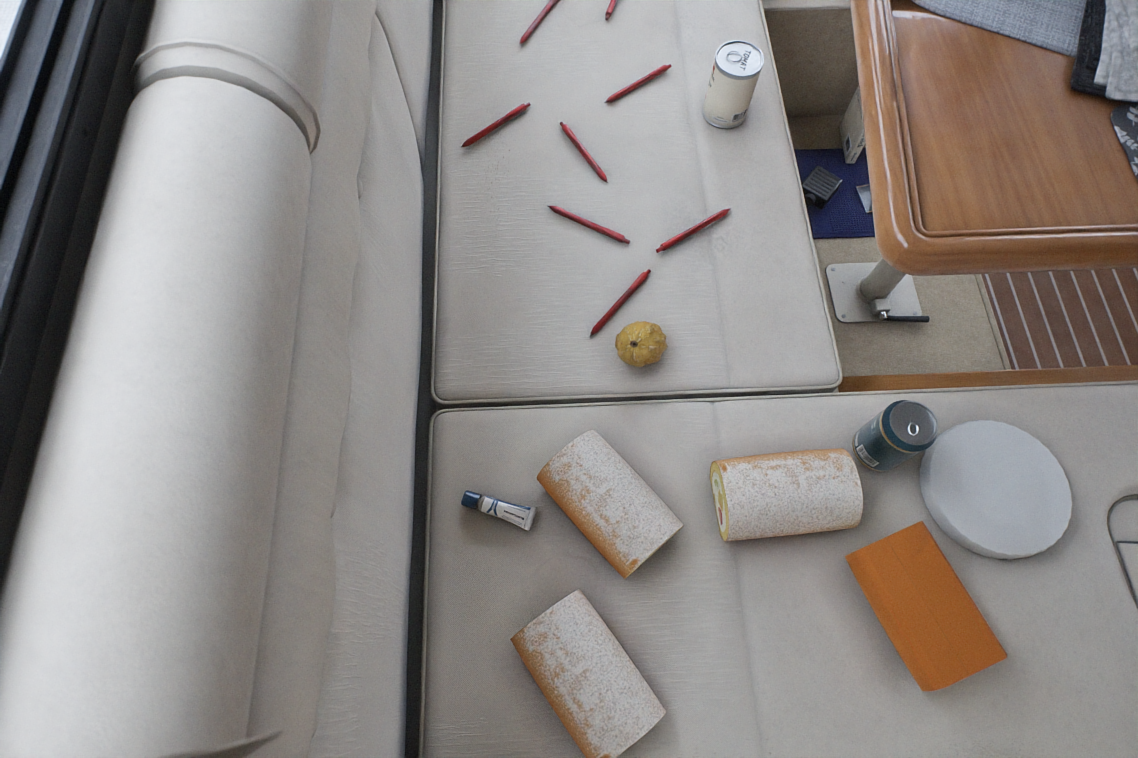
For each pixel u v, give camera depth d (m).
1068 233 0.736
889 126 0.789
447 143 1.120
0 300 0.341
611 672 0.750
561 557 0.863
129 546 0.327
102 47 0.428
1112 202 0.768
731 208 1.067
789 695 0.806
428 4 1.185
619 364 0.969
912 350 1.473
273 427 0.408
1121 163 0.789
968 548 0.866
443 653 0.823
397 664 0.773
